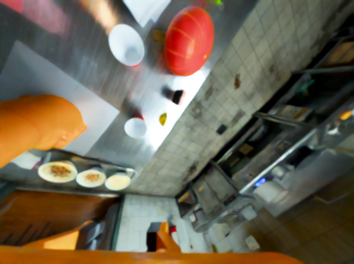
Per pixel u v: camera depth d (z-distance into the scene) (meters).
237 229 1.661
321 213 1.126
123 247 1.263
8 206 1.313
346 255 0.926
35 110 0.222
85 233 0.065
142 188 1.929
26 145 0.193
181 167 1.939
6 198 1.248
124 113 0.387
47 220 1.652
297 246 1.158
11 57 0.234
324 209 1.121
